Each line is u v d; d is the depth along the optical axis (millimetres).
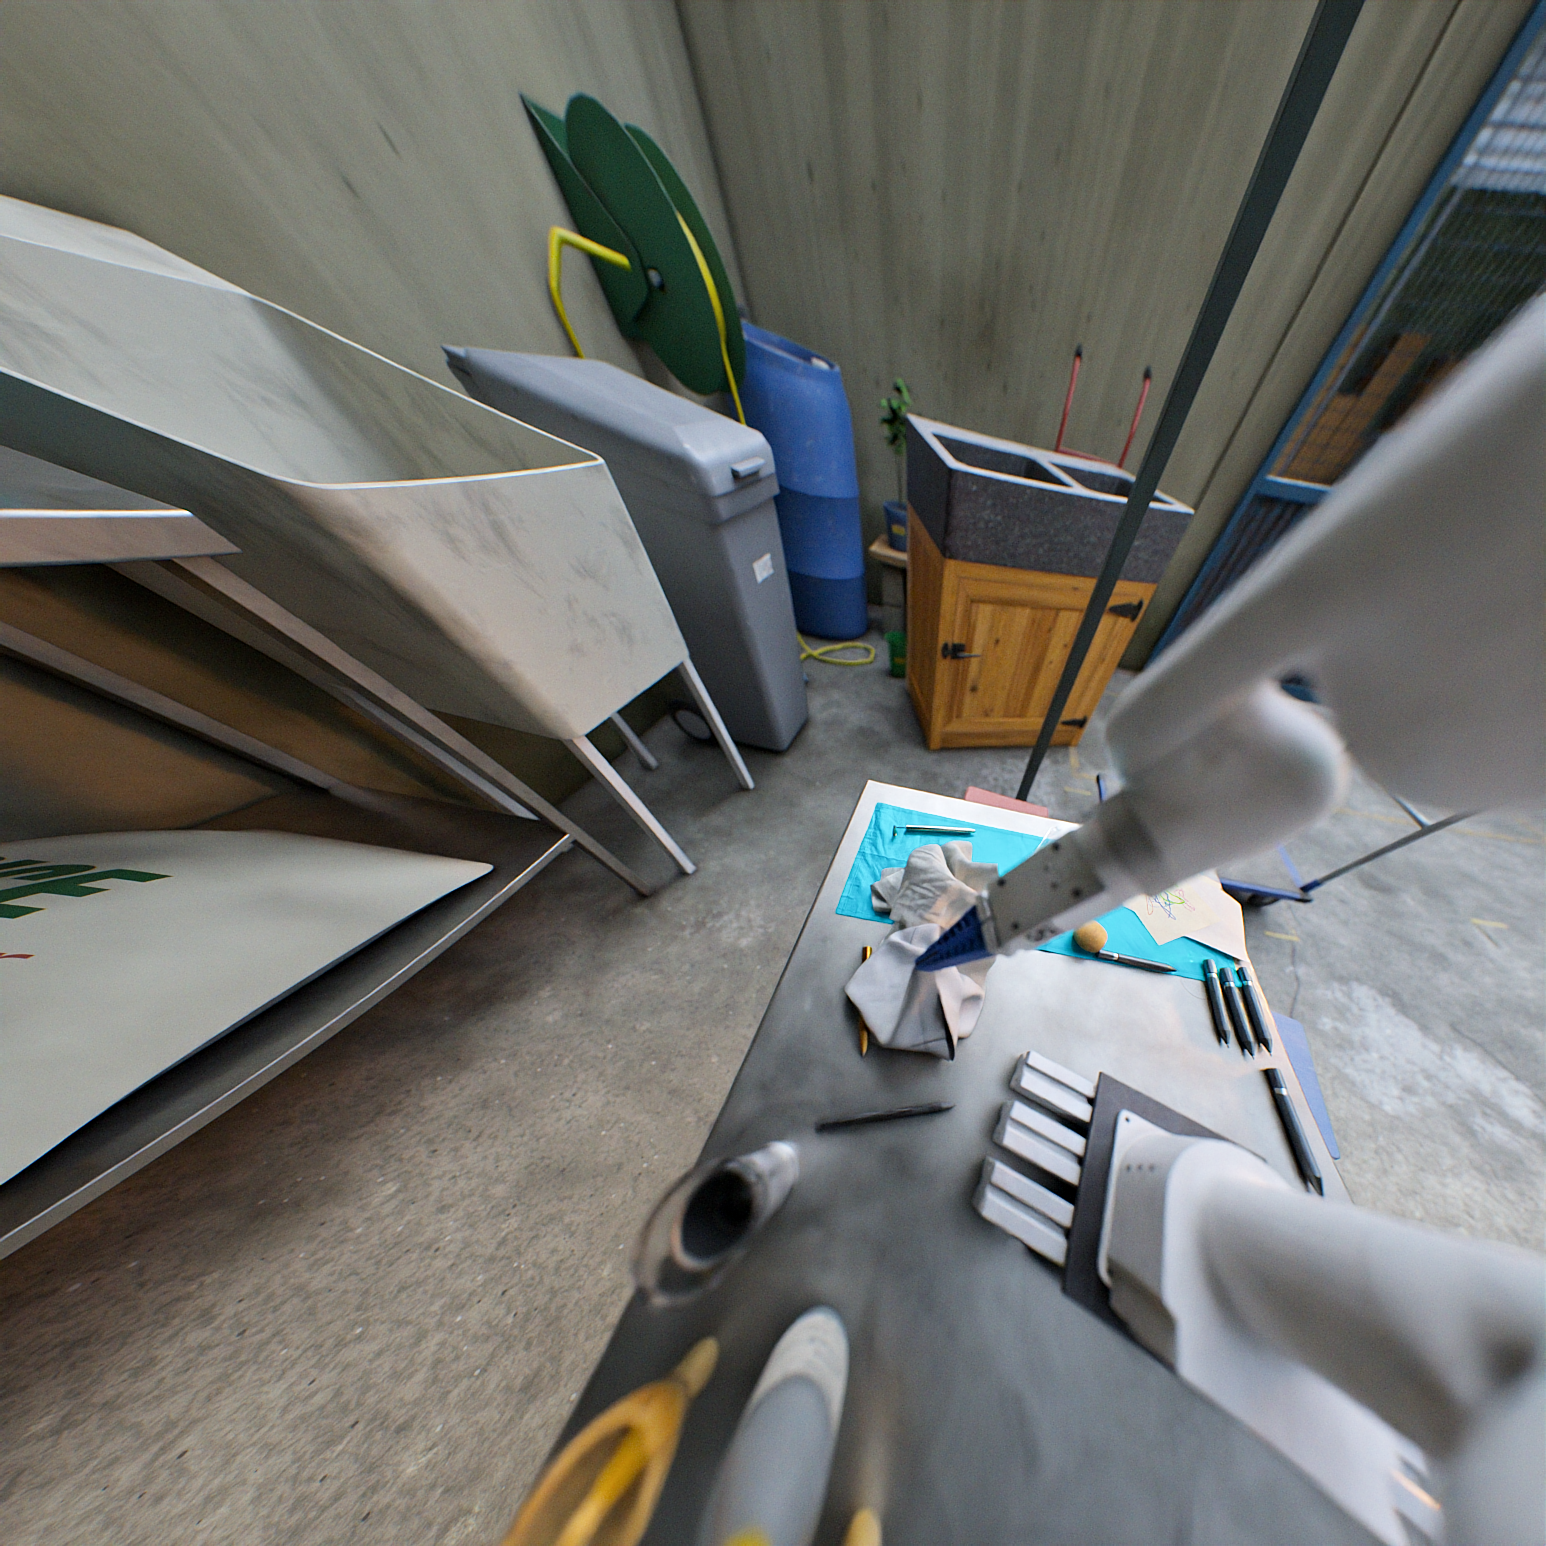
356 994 689
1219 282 696
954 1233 319
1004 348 1881
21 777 728
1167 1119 354
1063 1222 302
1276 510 2132
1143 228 1686
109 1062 587
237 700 834
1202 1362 219
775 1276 290
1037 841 606
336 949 690
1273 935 1564
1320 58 610
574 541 770
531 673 732
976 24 1528
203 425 741
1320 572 109
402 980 719
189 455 530
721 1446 253
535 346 1184
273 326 792
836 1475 254
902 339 1901
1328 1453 213
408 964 722
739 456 1043
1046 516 1225
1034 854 264
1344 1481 210
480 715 795
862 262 1795
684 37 1624
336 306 919
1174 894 589
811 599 2143
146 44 813
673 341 1383
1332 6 596
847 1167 331
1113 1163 322
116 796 772
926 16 1532
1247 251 681
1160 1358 269
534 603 723
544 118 1227
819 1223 309
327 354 808
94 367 691
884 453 2164
